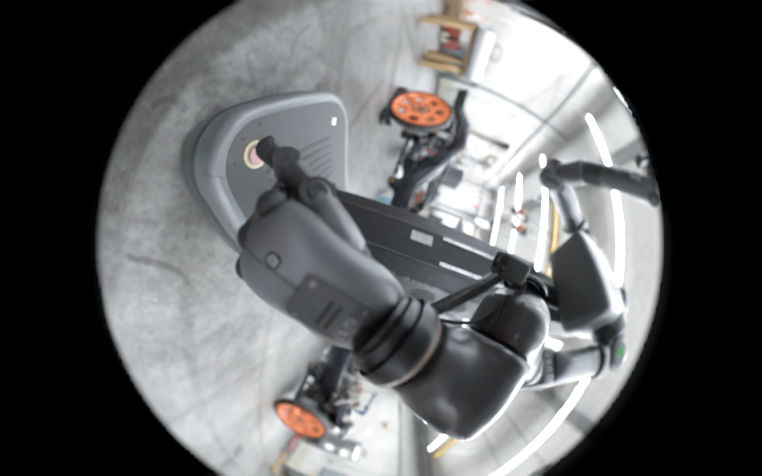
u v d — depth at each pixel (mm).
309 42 262
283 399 906
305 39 241
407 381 71
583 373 103
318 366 1430
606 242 1270
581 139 1774
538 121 2621
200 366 277
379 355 70
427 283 326
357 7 229
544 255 3262
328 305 77
